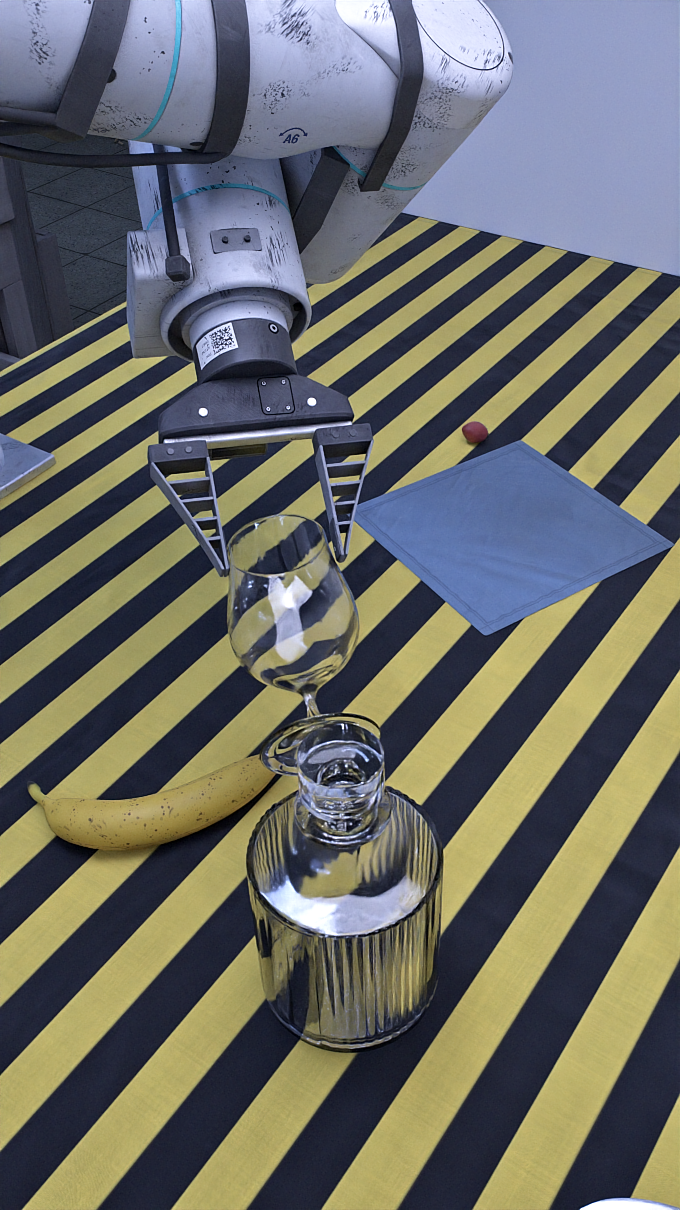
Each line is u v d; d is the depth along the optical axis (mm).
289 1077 667
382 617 977
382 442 1187
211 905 760
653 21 1318
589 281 1464
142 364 1331
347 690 910
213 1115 652
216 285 700
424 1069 669
